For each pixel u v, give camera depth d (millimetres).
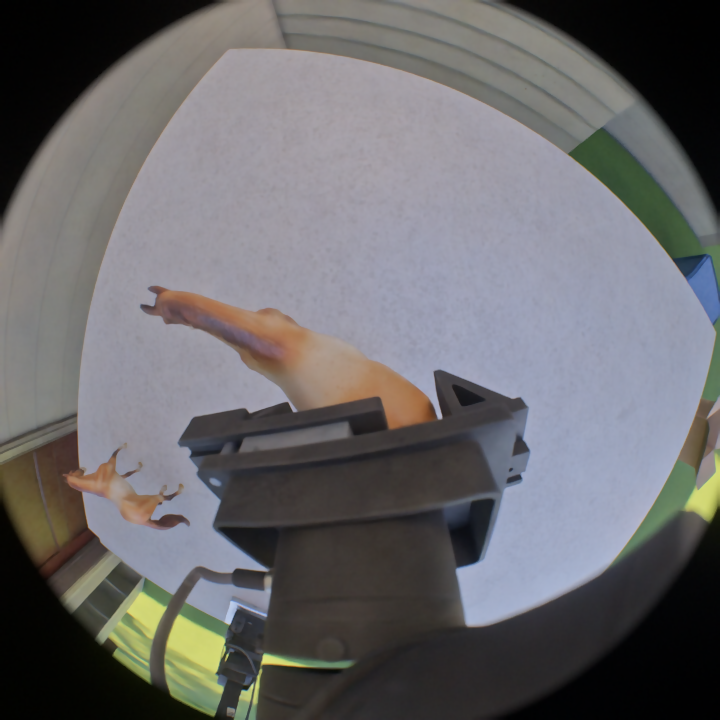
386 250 359
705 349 357
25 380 397
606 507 412
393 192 347
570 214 340
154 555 452
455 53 533
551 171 331
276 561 64
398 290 366
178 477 413
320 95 323
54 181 292
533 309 364
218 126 331
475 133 328
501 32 364
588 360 372
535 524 414
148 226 356
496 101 682
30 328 386
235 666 283
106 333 381
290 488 72
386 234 356
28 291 349
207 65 470
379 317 371
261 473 79
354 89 320
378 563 52
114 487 303
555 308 363
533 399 382
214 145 336
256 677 274
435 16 395
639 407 381
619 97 335
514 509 409
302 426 91
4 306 281
